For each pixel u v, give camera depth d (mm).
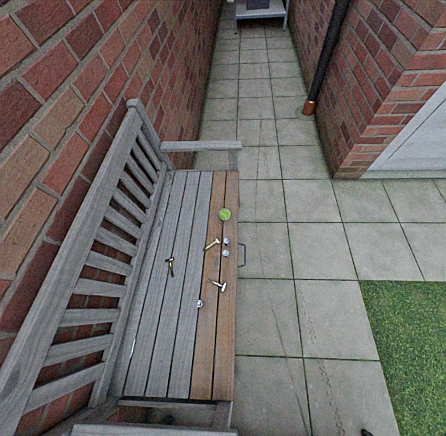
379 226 1400
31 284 447
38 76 462
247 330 1121
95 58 636
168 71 1238
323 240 1368
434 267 1244
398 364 1015
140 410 915
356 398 958
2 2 393
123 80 783
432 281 1204
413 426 902
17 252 420
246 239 1399
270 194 1582
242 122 2053
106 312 632
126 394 658
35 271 456
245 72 2560
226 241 866
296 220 1455
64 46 528
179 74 1444
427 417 914
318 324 1120
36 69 457
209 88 2409
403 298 1165
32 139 449
